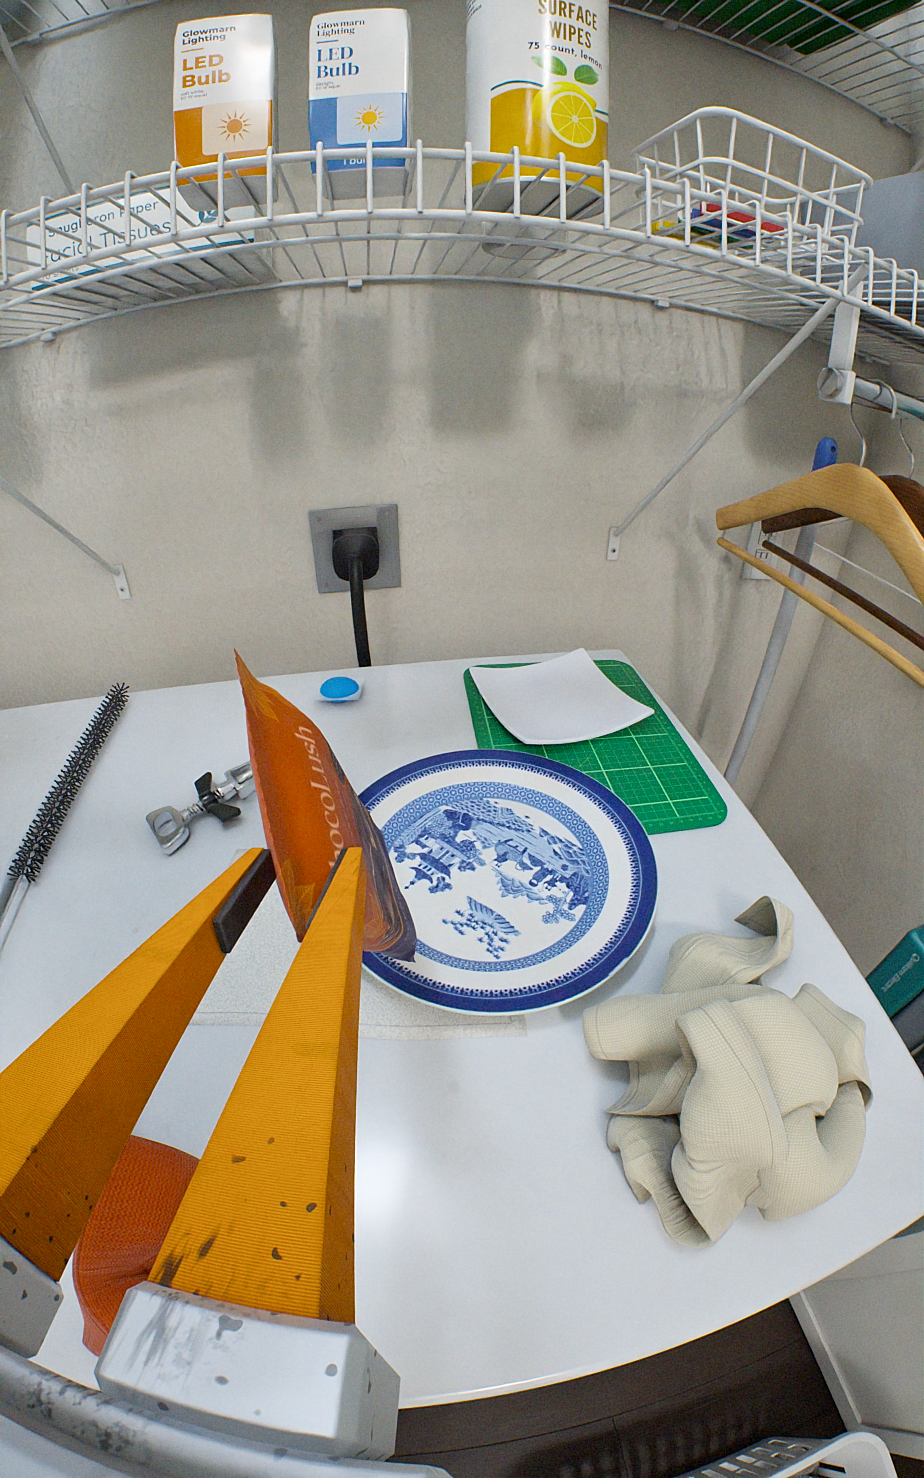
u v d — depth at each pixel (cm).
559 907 36.9
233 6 23.7
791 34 25.2
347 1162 5.7
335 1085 5.9
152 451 55.4
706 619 84.6
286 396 55.3
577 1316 16.9
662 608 82.0
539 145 21.4
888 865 76.5
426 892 38.0
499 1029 30.4
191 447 56.3
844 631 83.8
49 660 68.0
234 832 43.5
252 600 70.1
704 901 38.1
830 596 85.7
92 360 46.7
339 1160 5.3
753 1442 39.9
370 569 66.4
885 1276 43.8
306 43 28.9
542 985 30.6
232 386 53.2
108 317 43.8
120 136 31.1
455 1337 16.2
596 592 78.6
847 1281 50.7
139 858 40.5
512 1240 20.3
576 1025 30.6
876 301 33.2
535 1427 49.1
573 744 53.5
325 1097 5.7
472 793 46.1
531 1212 21.5
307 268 46.6
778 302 43.9
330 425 58.5
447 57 32.4
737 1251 18.6
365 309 50.8
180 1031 8.1
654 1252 19.2
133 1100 6.4
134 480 56.9
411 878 39.0
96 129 29.5
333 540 66.2
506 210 28.5
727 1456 38.3
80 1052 5.9
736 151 40.9
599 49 17.5
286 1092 5.8
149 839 42.3
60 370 46.2
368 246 36.5
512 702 58.3
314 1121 5.3
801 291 41.9
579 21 15.7
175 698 60.9
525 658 68.7
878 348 52.7
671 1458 40.7
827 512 50.7
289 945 34.9
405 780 45.6
